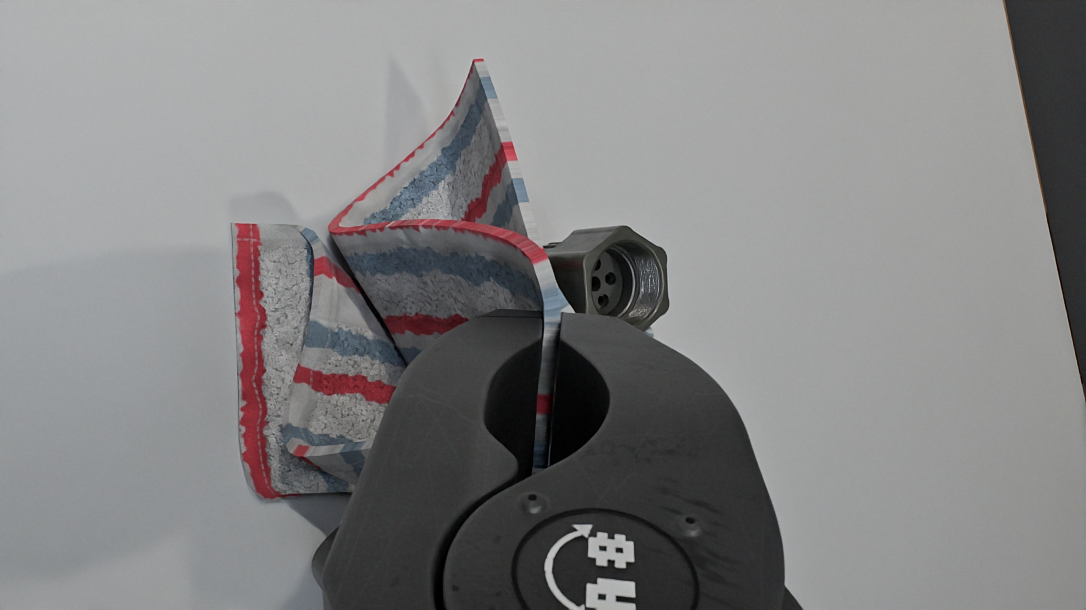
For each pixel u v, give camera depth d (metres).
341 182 0.292
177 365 0.266
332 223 0.278
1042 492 0.581
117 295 0.256
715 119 0.390
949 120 0.494
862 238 0.456
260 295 0.275
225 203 0.271
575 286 0.241
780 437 0.429
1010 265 0.541
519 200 0.248
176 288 0.265
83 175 0.249
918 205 0.483
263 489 0.277
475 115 0.274
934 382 0.502
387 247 0.245
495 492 0.111
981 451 0.535
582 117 0.348
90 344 0.252
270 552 0.286
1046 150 0.542
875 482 0.476
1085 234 0.548
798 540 0.441
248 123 0.274
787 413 0.431
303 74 0.283
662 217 0.376
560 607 0.091
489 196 0.277
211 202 0.269
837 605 0.462
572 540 0.101
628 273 0.265
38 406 0.246
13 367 0.242
